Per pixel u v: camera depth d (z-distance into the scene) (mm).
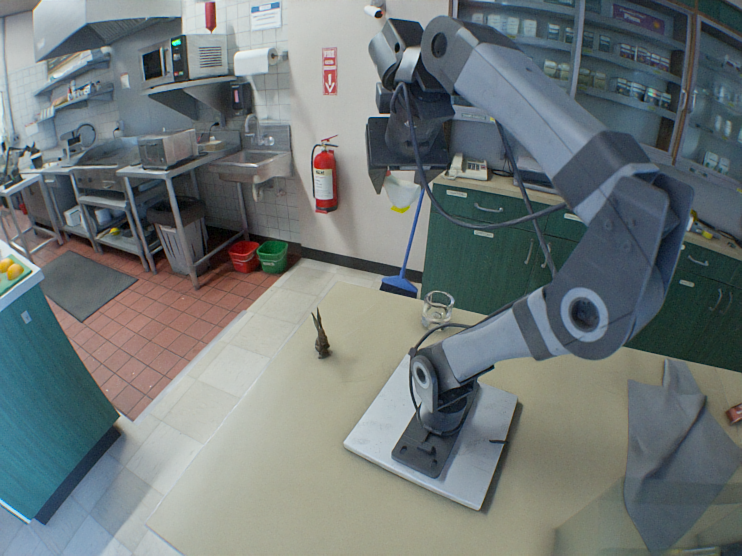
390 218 2269
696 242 1243
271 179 2443
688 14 796
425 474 421
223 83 2052
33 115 2803
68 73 2244
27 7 1845
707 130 1062
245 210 2698
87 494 1015
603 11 1141
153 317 2057
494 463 432
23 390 810
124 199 2259
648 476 385
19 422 779
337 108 1981
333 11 1643
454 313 740
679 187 168
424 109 319
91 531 879
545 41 1217
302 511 388
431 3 1460
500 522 371
